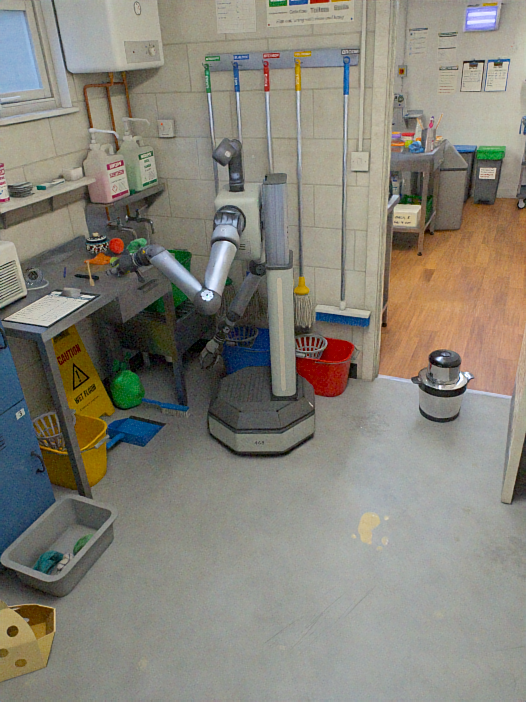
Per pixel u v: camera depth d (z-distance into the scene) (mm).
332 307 3149
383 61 2526
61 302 2276
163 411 3139
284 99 2792
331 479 2607
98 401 3071
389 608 2002
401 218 5149
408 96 6762
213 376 3478
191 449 2855
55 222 2780
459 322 3955
